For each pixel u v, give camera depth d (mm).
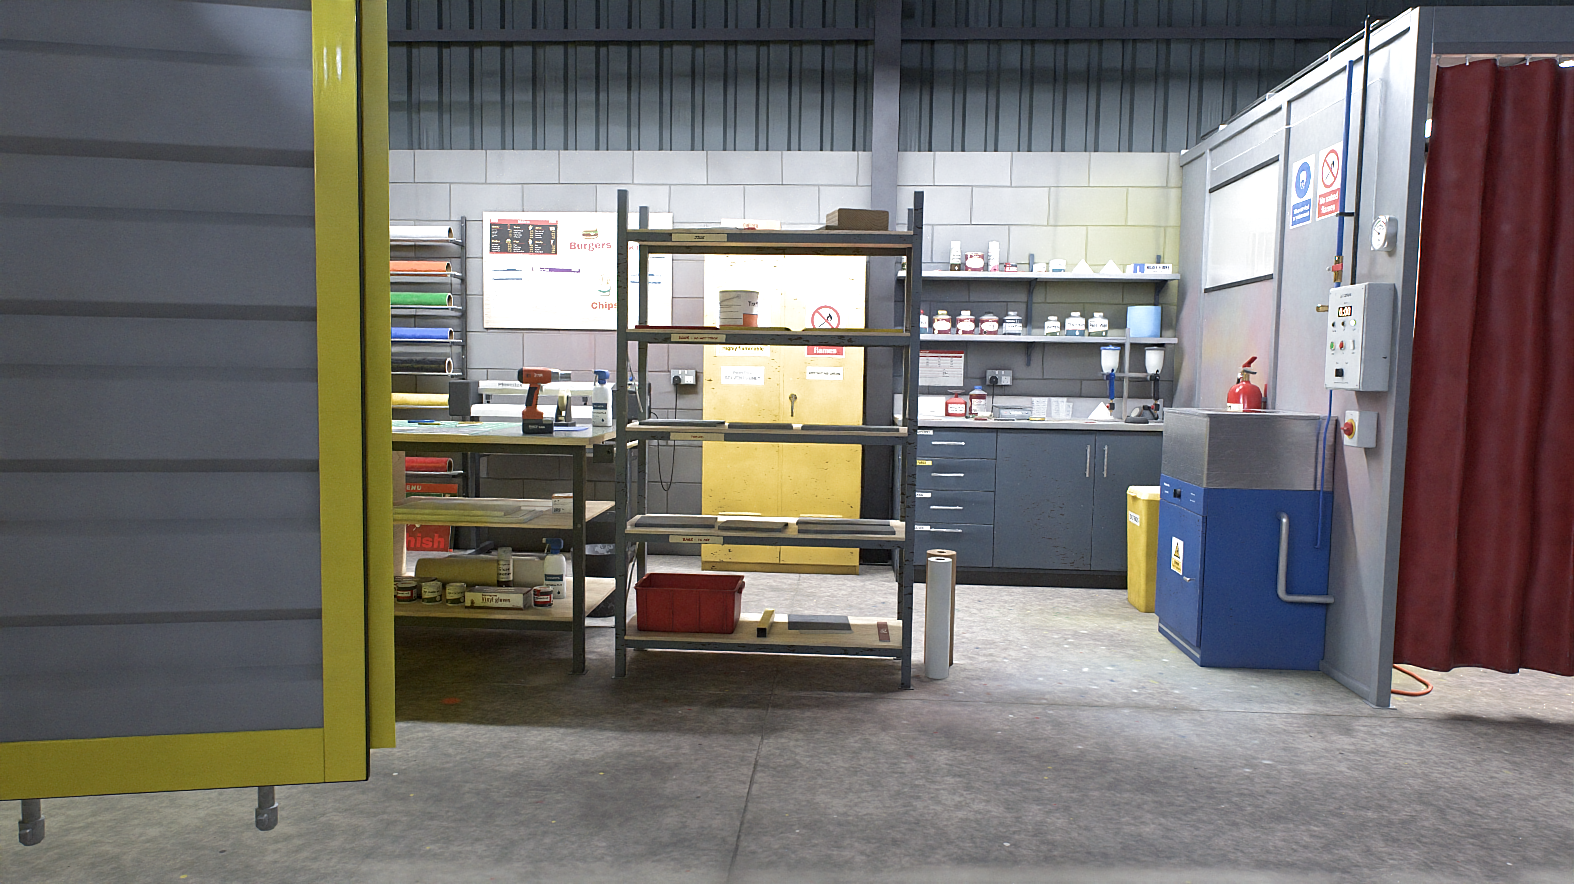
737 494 5782
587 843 2500
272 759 2184
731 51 6304
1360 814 2741
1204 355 5511
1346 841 2580
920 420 5496
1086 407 6053
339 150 2117
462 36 6295
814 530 3767
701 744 3166
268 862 2379
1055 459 5475
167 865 2357
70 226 2041
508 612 3914
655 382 6233
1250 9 6058
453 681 3748
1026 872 2393
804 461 5743
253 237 2105
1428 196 3518
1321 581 4040
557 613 3912
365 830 2549
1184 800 2812
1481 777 3009
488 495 6353
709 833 2565
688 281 6174
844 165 6064
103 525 2111
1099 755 3131
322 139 2109
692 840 2525
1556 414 3555
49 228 2035
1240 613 4070
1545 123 3421
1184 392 5826
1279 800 2822
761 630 3917
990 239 6040
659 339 3723
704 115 6312
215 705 2159
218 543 2137
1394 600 3597
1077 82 6153
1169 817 2702
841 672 3940
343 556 2179
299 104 2101
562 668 3930
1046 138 6188
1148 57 6116
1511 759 3156
